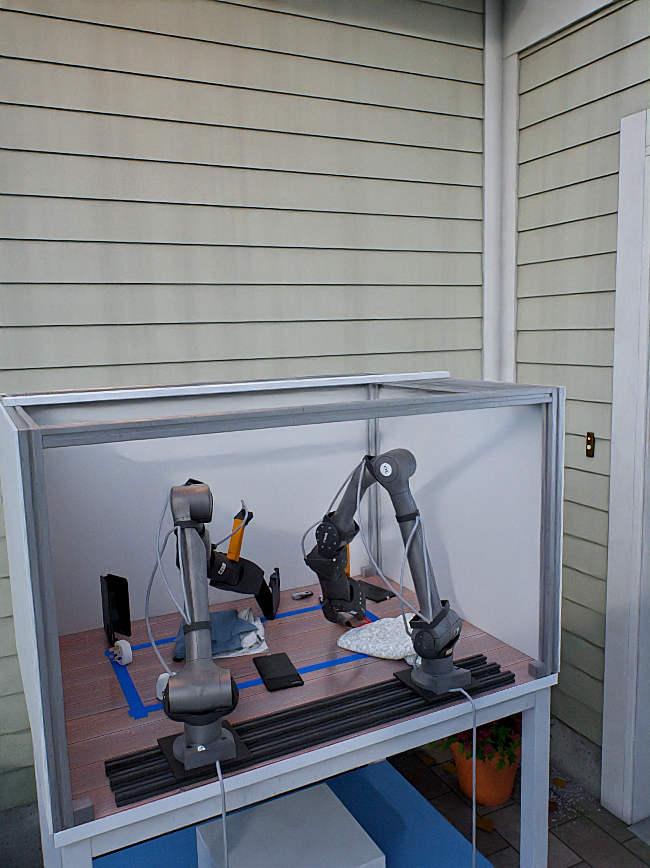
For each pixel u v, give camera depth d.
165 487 1.887
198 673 1.230
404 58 2.328
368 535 2.191
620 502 2.183
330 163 2.255
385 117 2.325
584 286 2.250
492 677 1.495
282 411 1.181
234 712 1.420
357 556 2.185
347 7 2.222
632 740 2.227
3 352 1.904
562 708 2.506
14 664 2.010
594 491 2.288
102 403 1.789
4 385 1.916
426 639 1.414
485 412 1.690
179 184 2.057
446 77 2.403
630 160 2.045
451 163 2.455
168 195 2.046
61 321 1.957
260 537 2.029
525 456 1.580
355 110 2.276
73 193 1.934
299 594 2.020
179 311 2.098
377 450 2.140
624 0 2.028
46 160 1.899
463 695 1.448
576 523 2.370
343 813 1.803
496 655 1.636
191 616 1.275
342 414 1.240
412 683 1.464
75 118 1.919
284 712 1.381
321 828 1.751
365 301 2.368
